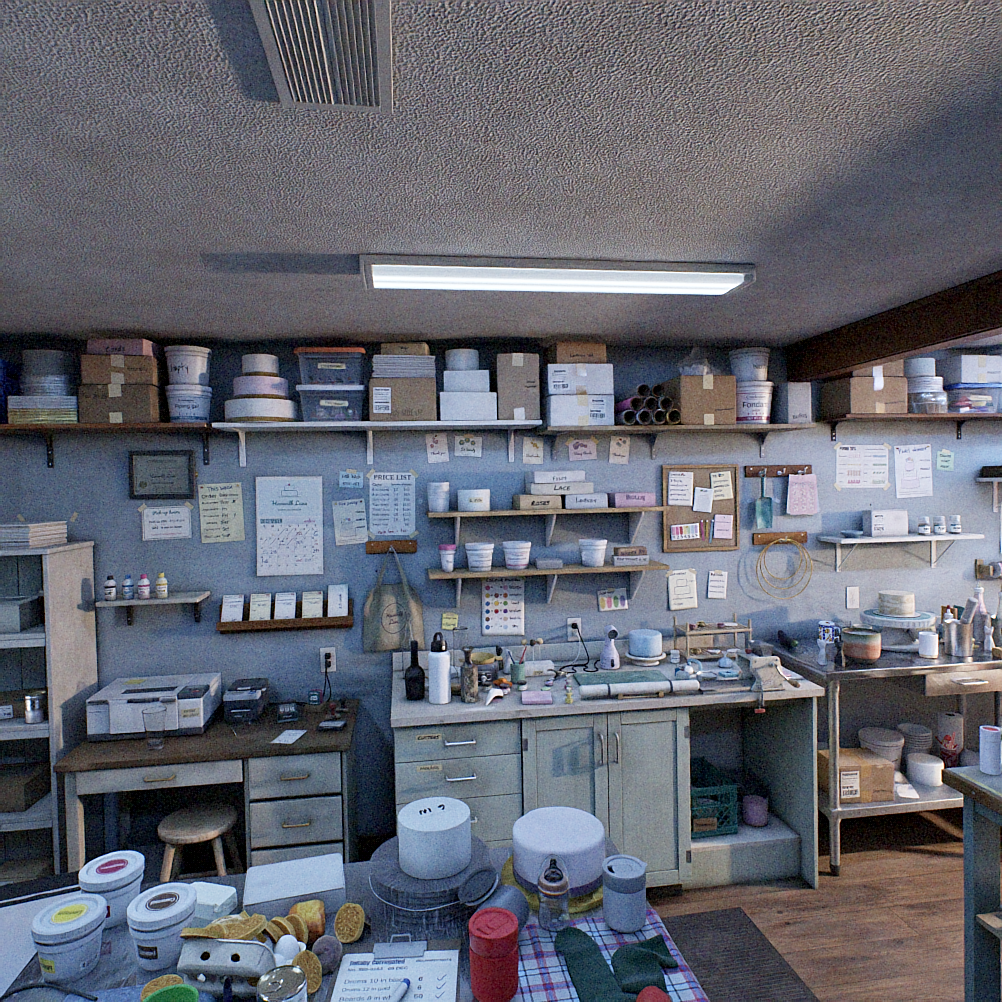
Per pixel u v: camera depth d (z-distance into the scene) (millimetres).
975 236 1957
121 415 2853
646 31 1028
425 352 3057
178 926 1269
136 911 1269
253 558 3227
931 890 2943
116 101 1183
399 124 1279
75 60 1068
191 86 1143
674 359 3509
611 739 2794
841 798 3097
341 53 1052
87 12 961
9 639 2697
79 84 1131
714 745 3549
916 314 2692
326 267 2111
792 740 3110
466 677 2812
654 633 3330
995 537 3803
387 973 1236
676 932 2699
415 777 2686
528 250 1994
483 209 1687
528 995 1180
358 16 971
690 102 1225
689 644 3532
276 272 2150
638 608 3509
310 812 2719
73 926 1227
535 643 3190
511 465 3397
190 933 1104
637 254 2051
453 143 1355
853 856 3218
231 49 1049
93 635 3088
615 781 2801
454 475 3357
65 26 989
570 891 1429
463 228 1810
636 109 1244
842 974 2461
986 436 3782
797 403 3312
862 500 3680
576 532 3453
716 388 3228
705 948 2604
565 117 1267
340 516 3280
